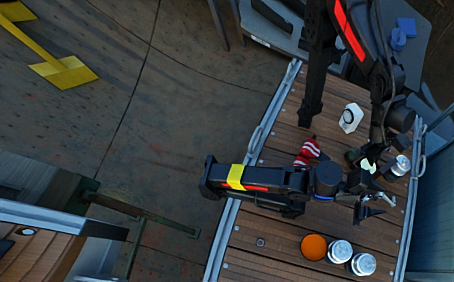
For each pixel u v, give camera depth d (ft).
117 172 3.442
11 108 3.238
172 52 3.863
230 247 2.111
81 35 3.538
